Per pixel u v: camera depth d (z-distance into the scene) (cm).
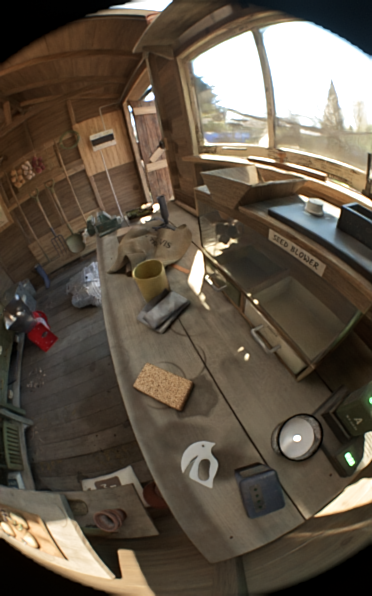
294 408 29.2
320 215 21.5
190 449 27.2
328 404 25.4
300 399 30.1
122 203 228.6
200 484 22.5
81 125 127.5
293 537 10.6
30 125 91.9
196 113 57.9
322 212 21.5
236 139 52.1
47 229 196.7
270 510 11.2
